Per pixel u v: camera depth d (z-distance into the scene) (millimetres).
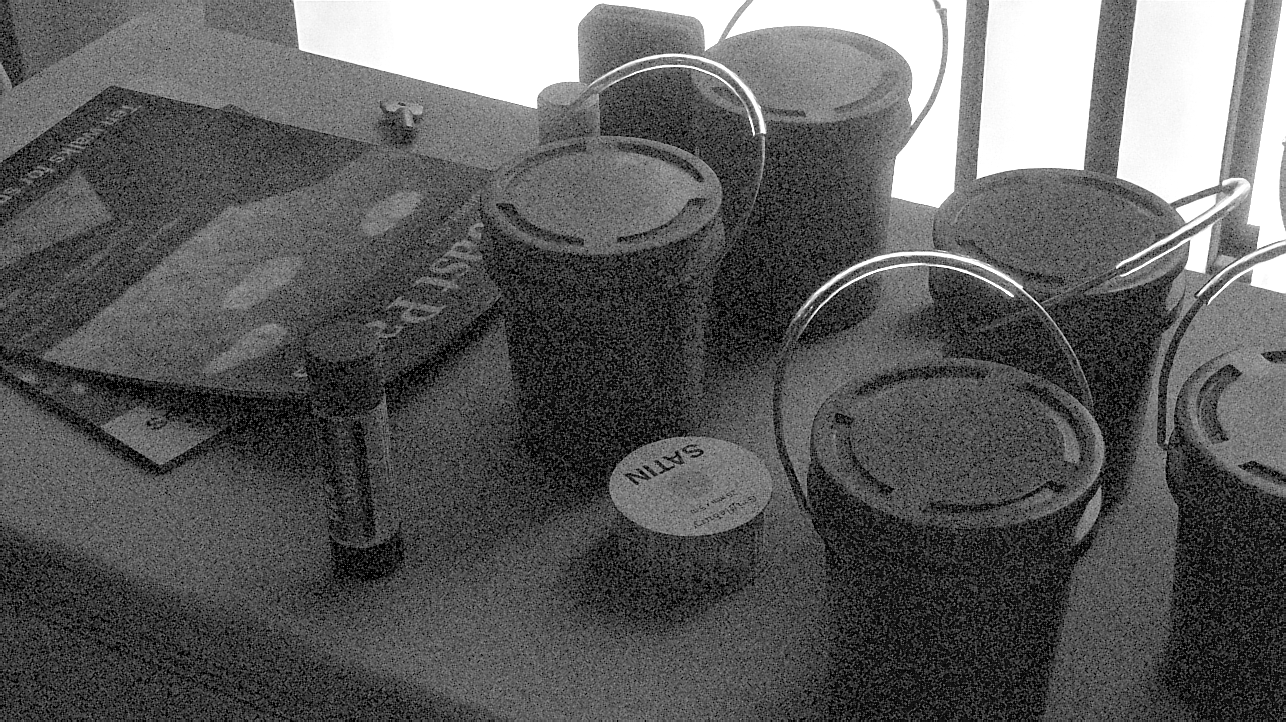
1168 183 1155
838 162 821
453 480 801
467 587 750
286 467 811
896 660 648
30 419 841
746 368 858
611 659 717
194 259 928
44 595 791
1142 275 715
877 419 652
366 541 745
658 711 695
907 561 620
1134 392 747
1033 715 672
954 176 1273
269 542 773
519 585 750
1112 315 717
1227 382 665
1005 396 660
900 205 964
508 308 779
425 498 793
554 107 837
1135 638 719
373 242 935
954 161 1266
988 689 650
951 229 743
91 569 768
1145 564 751
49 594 789
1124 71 1263
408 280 909
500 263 764
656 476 754
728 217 857
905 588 622
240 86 1080
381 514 741
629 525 741
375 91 1071
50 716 836
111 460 817
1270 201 1089
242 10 1422
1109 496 773
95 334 880
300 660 728
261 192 973
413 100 1062
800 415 831
